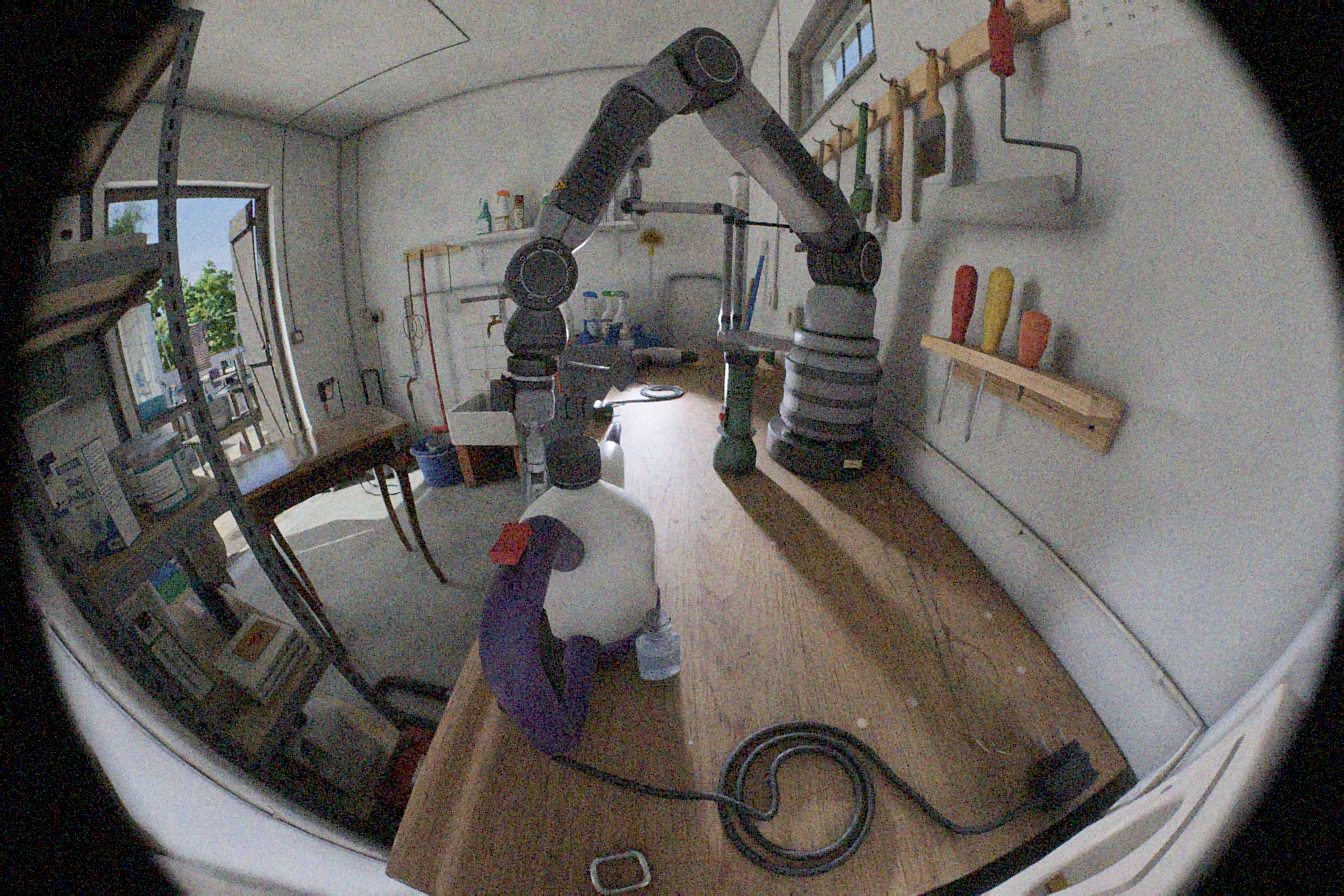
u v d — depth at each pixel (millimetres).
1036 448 296
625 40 1190
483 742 195
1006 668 232
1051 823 97
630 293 2054
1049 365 272
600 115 234
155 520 206
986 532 369
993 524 358
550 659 170
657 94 240
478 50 1050
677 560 400
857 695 241
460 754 182
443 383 2240
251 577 1080
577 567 236
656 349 1229
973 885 105
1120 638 160
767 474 582
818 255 502
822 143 693
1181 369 124
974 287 336
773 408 879
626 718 231
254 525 387
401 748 531
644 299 2071
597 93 1518
